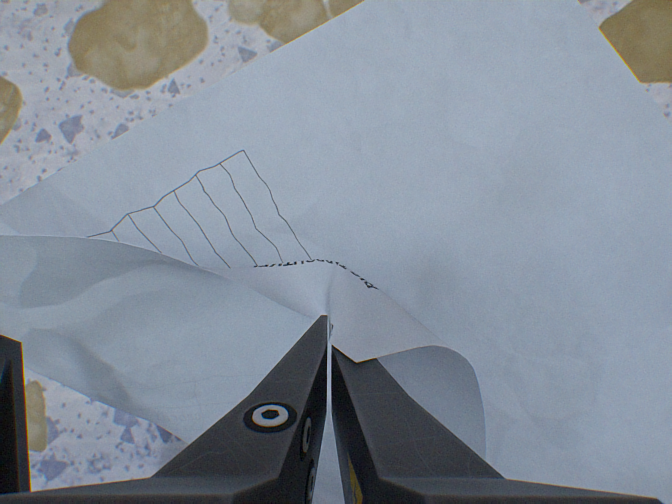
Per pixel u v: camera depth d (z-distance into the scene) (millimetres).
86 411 210
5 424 130
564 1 176
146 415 172
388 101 177
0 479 130
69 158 218
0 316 145
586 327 185
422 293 184
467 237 175
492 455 195
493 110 174
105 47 220
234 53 215
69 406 211
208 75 215
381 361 150
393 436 79
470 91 175
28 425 212
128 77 218
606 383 190
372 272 182
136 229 181
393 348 106
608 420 192
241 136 177
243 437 78
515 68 175
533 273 178
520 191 171
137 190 176
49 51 222
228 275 133
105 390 166
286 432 79
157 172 175
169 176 176
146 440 207
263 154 177
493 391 194
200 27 217
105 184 176
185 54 217
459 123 174
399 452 75
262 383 93
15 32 224
